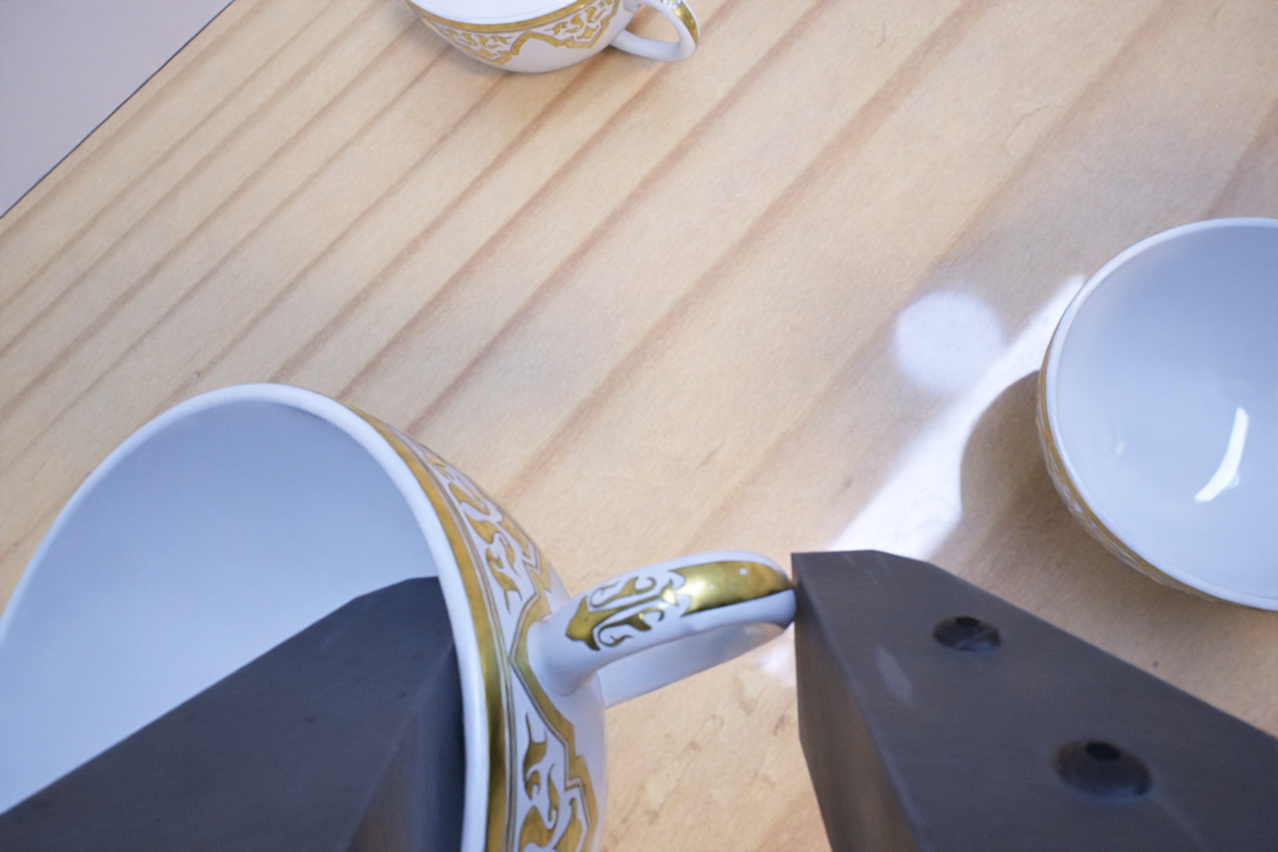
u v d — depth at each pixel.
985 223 0.292
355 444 0.126
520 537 0.110
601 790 0.106
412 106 0.345
